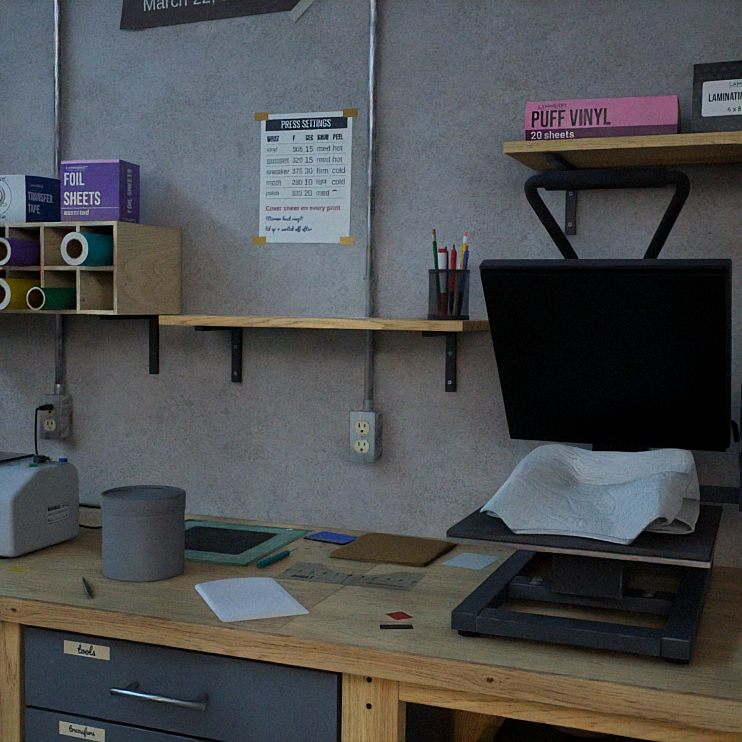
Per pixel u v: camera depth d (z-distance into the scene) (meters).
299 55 2.236
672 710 1.321
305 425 2.278
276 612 1.616
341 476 2.253
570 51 2.027
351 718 1.531
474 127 2.105
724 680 1.366
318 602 1.699
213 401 2.359
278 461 2.307
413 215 2.162
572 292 1.654
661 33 1.964
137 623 1.609
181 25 2.337
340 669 1.487
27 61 2.494
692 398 1.727
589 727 1.403
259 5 2.262
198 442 2.379
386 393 2.205
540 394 1.824
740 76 1.711
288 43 2.244
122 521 1.800
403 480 2.202
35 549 1.987
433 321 1.945
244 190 2.301
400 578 1.851
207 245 2.343
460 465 2.154
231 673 1.604
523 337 1.747
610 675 1.379
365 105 2.187
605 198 2.018
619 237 2.012
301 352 2.272
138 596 1.718
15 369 2.556
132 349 2.430
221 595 1.704
